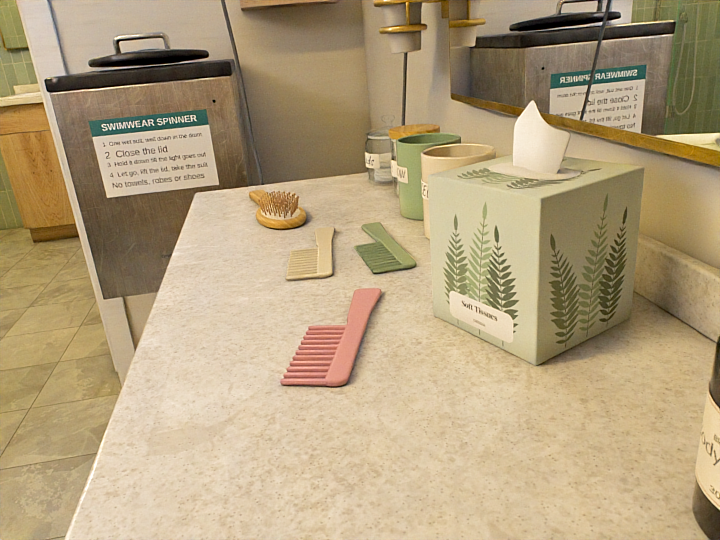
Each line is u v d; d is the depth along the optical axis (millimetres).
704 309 438
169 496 330
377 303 547
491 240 426
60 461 1599
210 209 927
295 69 1662
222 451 363
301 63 1660
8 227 3983
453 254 466
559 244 400
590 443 342
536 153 440
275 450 360
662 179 488
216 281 633
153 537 303
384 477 330
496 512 299
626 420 359
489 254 431
